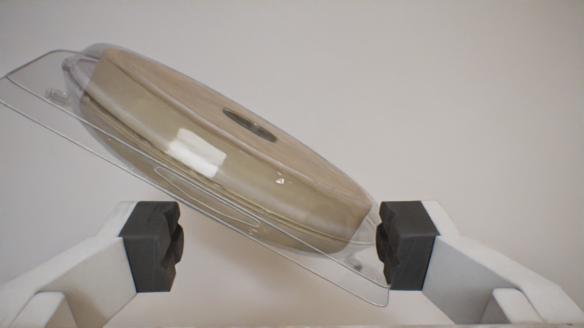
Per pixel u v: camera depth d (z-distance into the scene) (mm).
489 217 340
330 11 431
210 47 398
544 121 388
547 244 334
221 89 377
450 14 442
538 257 328
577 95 405
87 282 79
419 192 346
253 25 414
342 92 386
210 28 408
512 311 65
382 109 380
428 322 300
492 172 359
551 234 338
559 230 340
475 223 337
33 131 344
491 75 408
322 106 377
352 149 359
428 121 378
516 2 458
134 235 85
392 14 435
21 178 325
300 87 385
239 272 306
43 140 341
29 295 68
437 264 87
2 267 295
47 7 405
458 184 352
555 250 332
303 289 304
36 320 63
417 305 305
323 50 407
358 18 429
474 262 78
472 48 422
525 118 388
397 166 355
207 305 294
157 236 85
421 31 428
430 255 89
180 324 287
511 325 55
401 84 395
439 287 88
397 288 94
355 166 352
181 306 292
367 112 378
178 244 101
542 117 390
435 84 398
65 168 332
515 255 327
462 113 385
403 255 89
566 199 353
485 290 77
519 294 69
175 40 398
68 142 342
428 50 417
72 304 77
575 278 323
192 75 382
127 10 411
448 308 88
